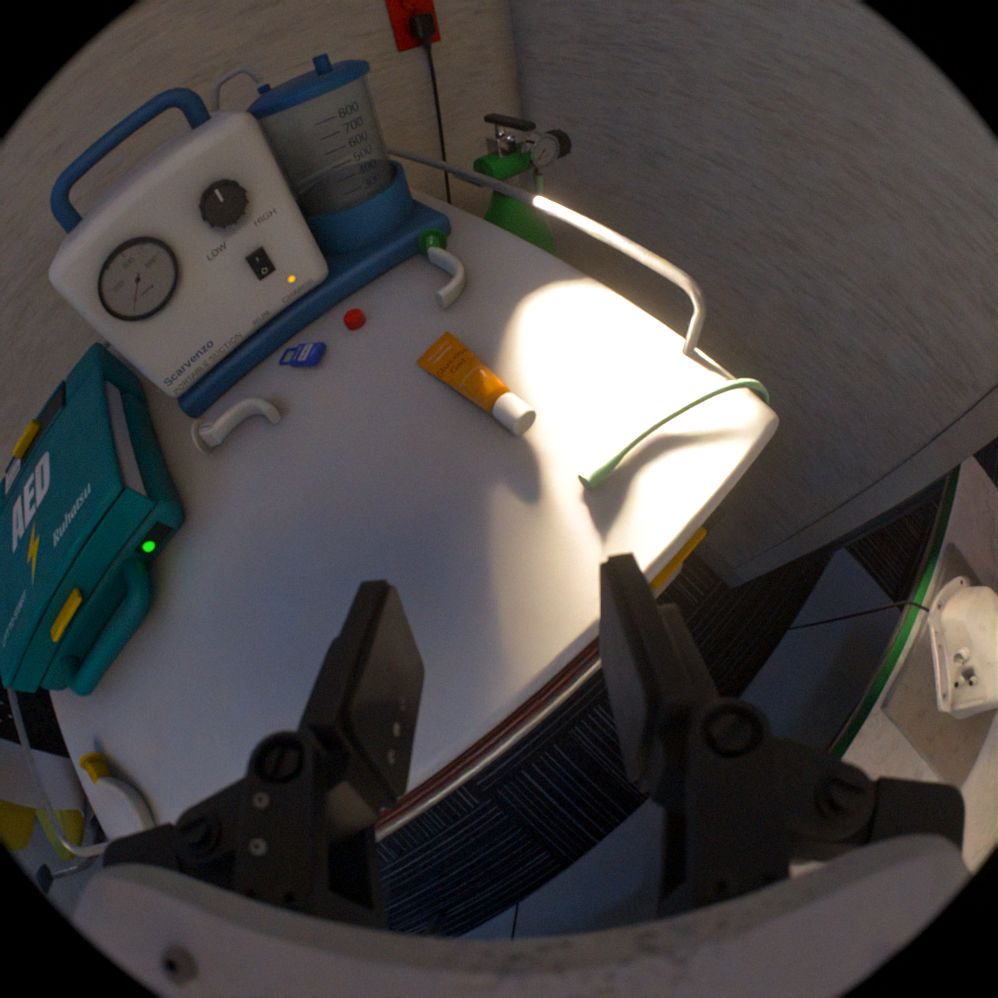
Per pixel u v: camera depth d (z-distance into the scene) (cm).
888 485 47.0
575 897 69.2
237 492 29.0
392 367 31.5
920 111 12.4
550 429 28.1
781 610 110.5
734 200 40.4
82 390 25.7
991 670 24.1
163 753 21.6
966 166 12.3
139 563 25.0
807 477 63.4
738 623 111.2
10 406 27.6
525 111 52.1
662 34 26.5
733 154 35.1
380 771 6.2
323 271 31.6
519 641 23.3
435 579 25.1
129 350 23.1
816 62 17.3
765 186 35.3
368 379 31.4
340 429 29.9
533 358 30.4
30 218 17.5
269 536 27.4
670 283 61.2
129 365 41.1
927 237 22.0
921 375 33.0
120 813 19.1
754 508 83.1
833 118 21.4
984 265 17.3
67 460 22.6
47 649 19.7
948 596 36.1
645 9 24.3
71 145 16.0
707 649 109.8
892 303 31.4
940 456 35.6
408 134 45.9
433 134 48.2
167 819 19.3
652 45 28.8
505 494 26.7
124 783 19.7
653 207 51.8
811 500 65.7
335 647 7.0
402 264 36.5
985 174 10.8
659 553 24.3
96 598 23.3
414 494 27.3
